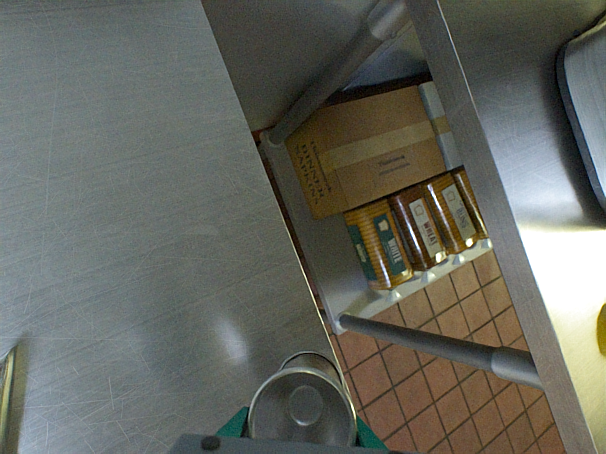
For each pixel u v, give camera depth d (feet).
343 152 2.749
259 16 1.744
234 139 0.982
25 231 0.776
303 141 2.971
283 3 1.712
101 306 0.815
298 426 0.610
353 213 3.167
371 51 1.867
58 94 0.829
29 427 0.741
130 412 0.814
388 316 4.535
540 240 1.331
